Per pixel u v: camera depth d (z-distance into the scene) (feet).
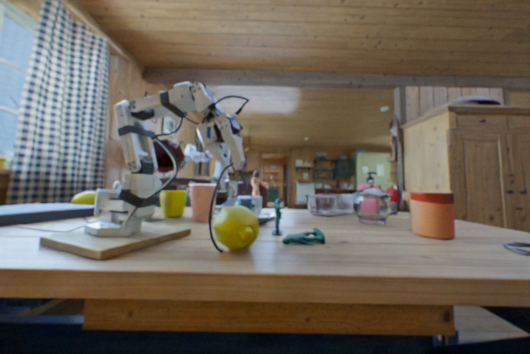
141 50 6.604
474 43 5.963
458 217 5.400
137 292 0.799
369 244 1.258
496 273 0.854
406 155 7.190
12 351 1.807
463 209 5.414
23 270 0.804
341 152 21.588
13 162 3.523
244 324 1.314
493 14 4.972
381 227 1.828
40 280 0.800
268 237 1.377
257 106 11.008
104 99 5.313
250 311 1.321
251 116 12.604
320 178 21.296
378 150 21.633
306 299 0.803
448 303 0.806
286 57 6.801
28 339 1.817
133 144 1.214
